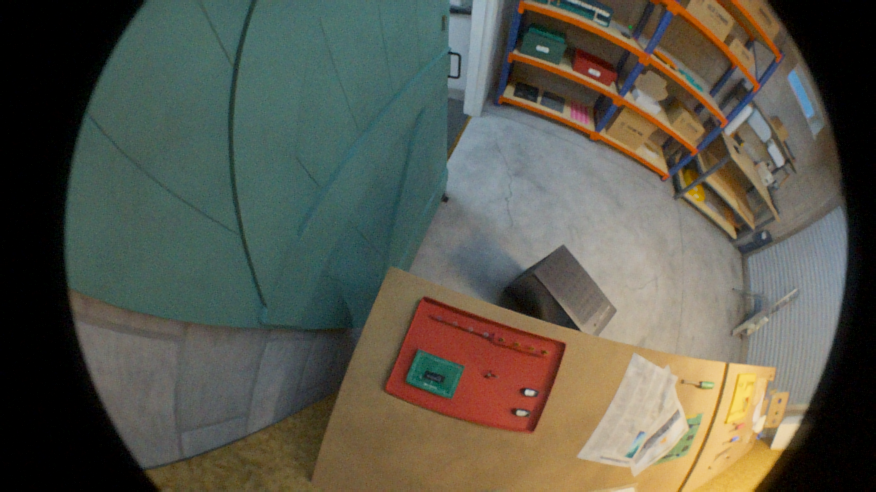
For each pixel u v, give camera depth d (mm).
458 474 290
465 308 418
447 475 289
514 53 1365
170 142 89
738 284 1352
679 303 1295
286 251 320
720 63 613
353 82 335
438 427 332
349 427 317
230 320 228
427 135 815
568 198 1574
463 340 394
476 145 1707
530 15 1275
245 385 288
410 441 317
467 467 298
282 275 324
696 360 359
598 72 1244
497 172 1620
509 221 1483
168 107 70
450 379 356
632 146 1653
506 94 1800
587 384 364
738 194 1206
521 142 1747
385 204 701
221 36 83
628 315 1271
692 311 1265
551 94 1840
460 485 279
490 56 1373
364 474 275
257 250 254
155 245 96
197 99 100
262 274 274
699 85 940
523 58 1370
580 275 861
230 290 225
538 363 380
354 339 900
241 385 276
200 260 167
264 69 154
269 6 102
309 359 558
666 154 1819
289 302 356
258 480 155
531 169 1648
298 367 501
